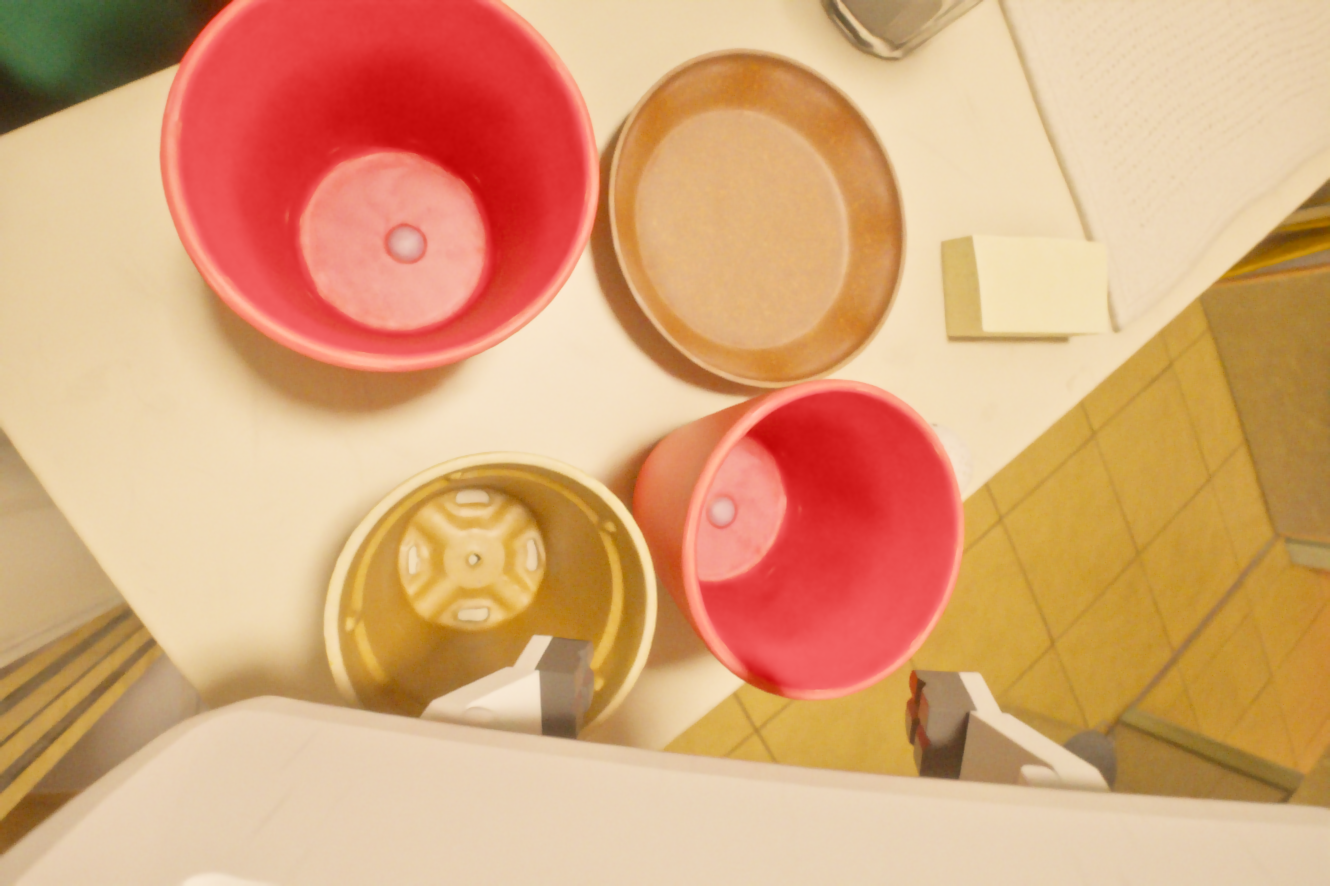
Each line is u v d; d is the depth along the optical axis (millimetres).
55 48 204
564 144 191
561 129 190
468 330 197
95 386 221
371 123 229
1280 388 1906
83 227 218
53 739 342
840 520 279
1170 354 1927
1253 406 2000
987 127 361
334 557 249
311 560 246
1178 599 1960
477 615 268
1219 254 439
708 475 196
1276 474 2043
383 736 111
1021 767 120
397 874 85
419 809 96
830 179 319
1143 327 409
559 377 278
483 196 254
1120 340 401
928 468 234
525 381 273
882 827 92
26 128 212
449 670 228
